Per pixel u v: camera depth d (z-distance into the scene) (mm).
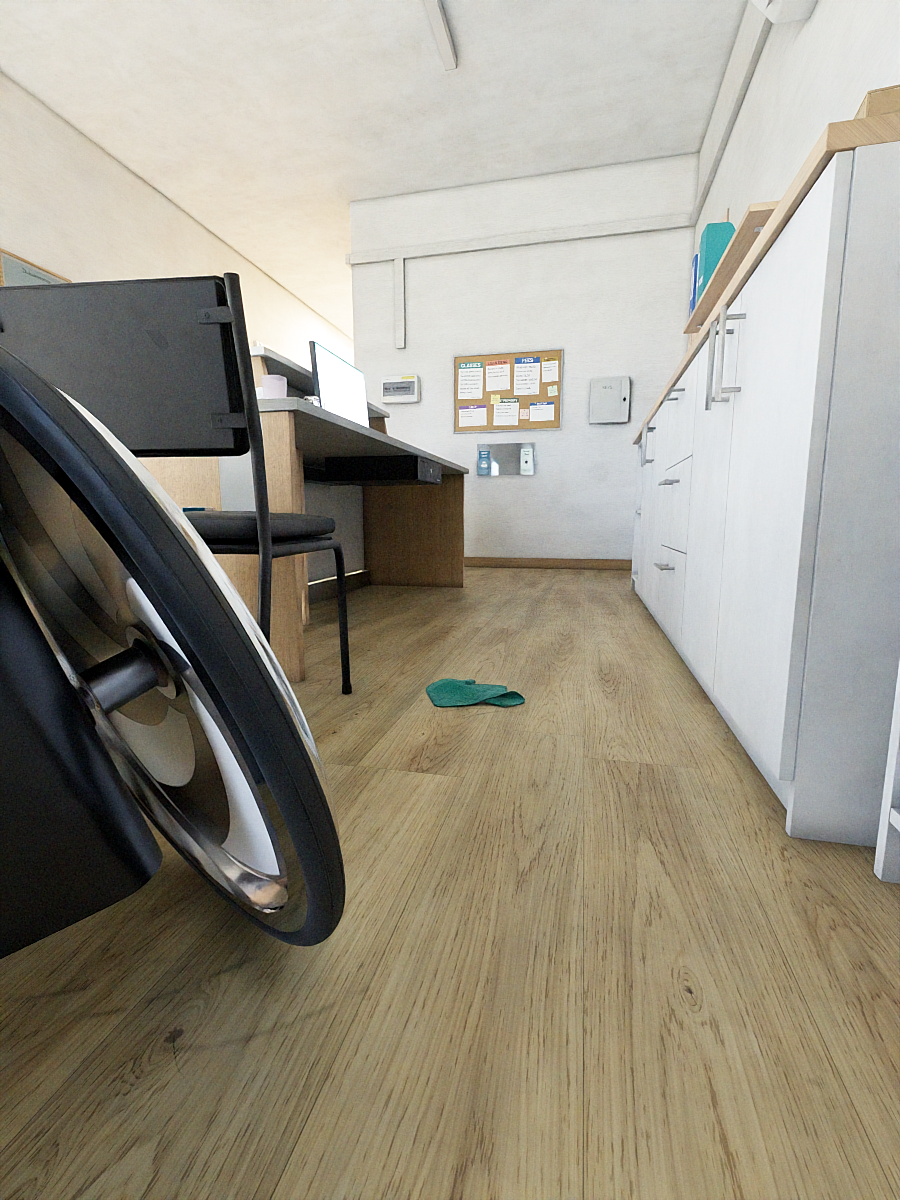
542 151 4036
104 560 462
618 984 522
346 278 6179
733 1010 494
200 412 857
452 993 512
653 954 558
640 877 677
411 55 3196
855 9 1641
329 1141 391
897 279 643
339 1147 387
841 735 728
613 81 3388
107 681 496
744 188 2796
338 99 3532
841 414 675
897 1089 426
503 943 572
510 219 4414
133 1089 426
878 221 639
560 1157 381
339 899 391
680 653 1744
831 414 678
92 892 398
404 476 2376
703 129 3808
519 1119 405
